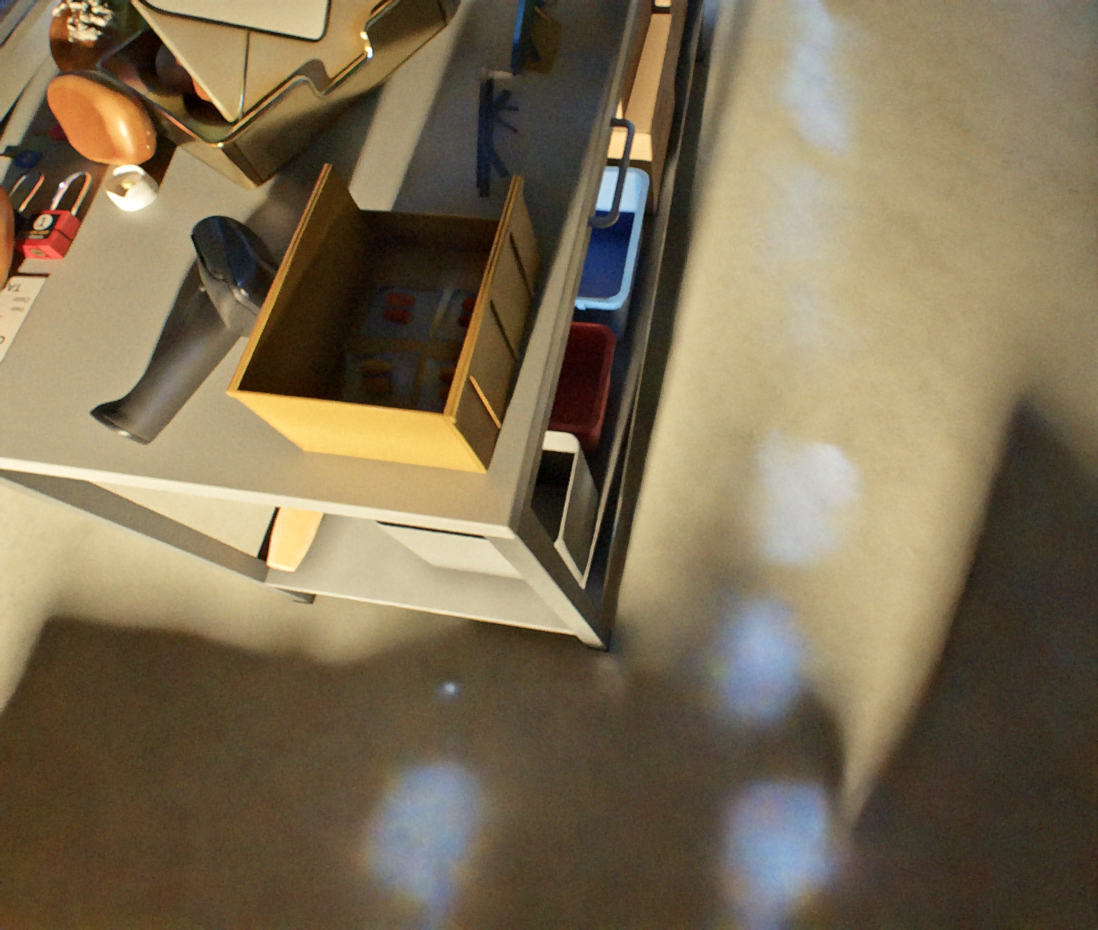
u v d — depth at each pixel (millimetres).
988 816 1128
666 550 1360
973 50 1854
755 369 1510
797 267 1612
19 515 1522
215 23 604
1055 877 1087
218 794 1248
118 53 707
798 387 1482
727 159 1770
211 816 1234
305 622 1365
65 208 703
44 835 1245
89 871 1214
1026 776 1147
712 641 1281
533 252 594
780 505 1378
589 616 1049
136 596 1419
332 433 513
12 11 2157
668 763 1203
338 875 1177
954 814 1134
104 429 587
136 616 1401
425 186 671
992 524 1324
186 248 665
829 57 1891
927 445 1402
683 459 1437
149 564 1446
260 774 1255
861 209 1666
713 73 1905
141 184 682
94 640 1388
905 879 1103
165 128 695
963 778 1154
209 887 1187
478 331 476
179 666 1351
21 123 765
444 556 1112
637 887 1131
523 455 543
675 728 1225
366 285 621
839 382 1479
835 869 1117
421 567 1210
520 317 578
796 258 1623
